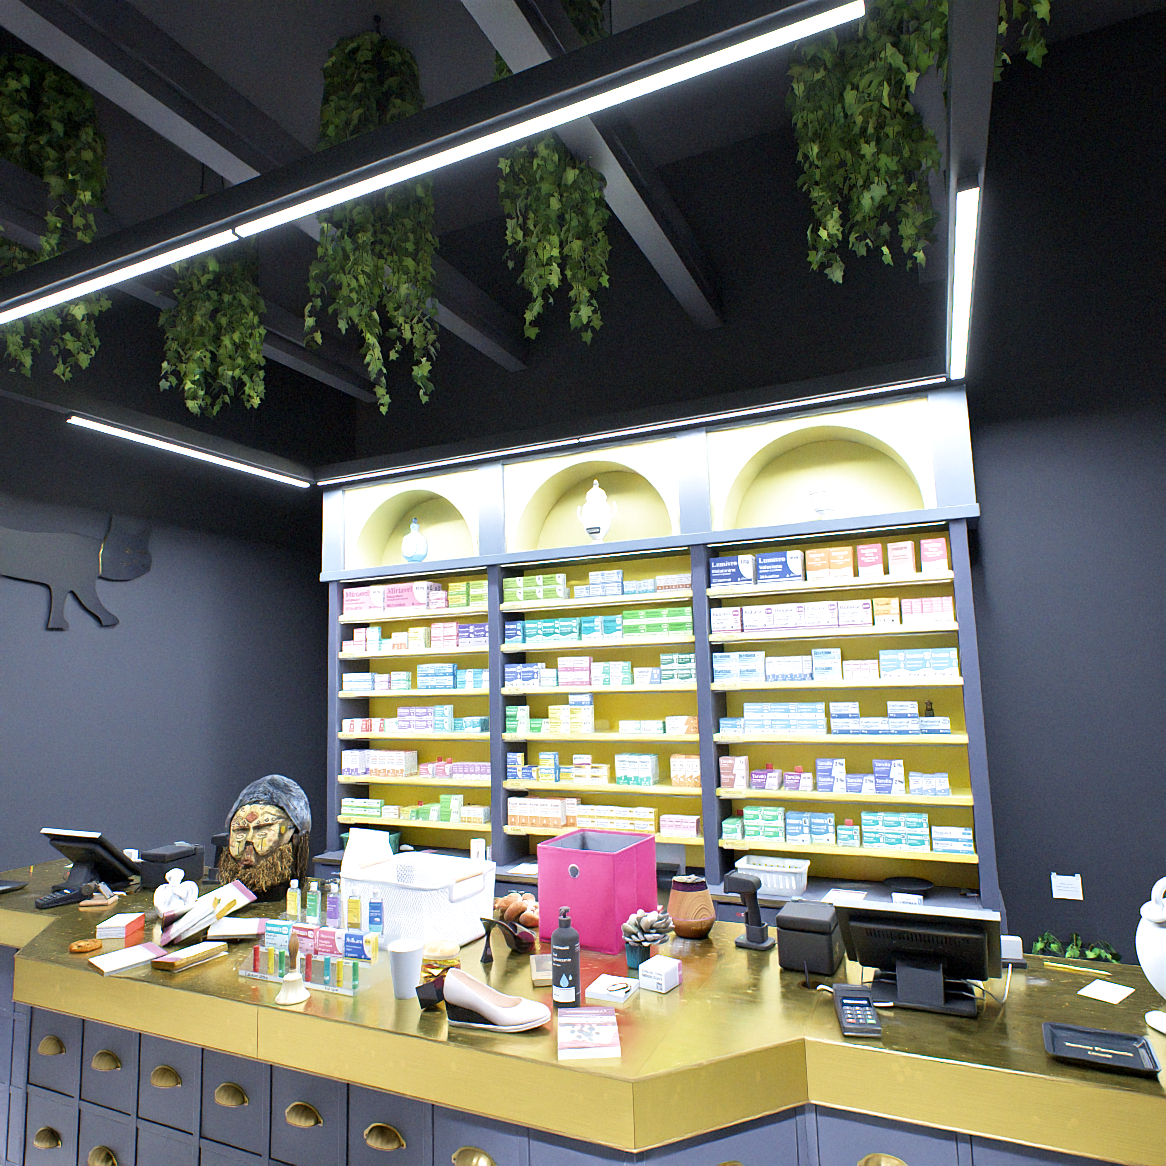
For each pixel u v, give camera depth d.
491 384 4.734
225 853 2.916
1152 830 3.167
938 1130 1.580
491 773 4.115
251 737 5.475
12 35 3.390
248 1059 1.967
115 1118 2.140
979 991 1.875
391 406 5.046
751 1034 1.688
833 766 3.439
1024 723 3.391
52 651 4.292
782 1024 1.732
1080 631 3.336
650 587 3.879
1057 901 3.280
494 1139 1.663
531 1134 1.629
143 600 4.808
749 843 3.542
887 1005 1.794
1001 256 3.606
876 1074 1.606
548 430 3.982
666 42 1.508
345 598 4.695
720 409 3.606
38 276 2.326
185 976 2.123
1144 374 3.327
